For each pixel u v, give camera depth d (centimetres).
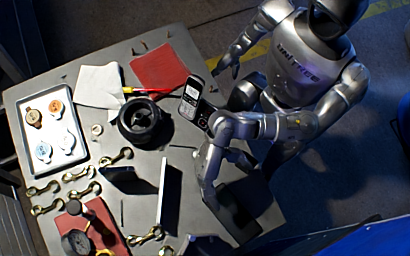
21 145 98.2
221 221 93.5
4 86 131.8
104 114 102.4
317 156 193.9
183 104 97.4
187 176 97.9
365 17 227.5
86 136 100.1
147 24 215.8
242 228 93.0
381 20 227.8
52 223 91.7
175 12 219.6
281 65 94.5
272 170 159.4
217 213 94.2
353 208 185.4
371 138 199.0
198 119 99.8
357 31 223.0
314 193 187.2
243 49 124.5
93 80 105.5
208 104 96.2
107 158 97.5
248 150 101.1
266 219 95.1
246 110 132.6
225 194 95.9
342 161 193.7
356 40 220.6
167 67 107.5
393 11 231.6
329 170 191.7
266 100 120.1
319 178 190.0
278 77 101.4
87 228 88.7
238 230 92.8
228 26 218.0
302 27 85.2
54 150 97.9
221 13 221.0
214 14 220.5
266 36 217.1
